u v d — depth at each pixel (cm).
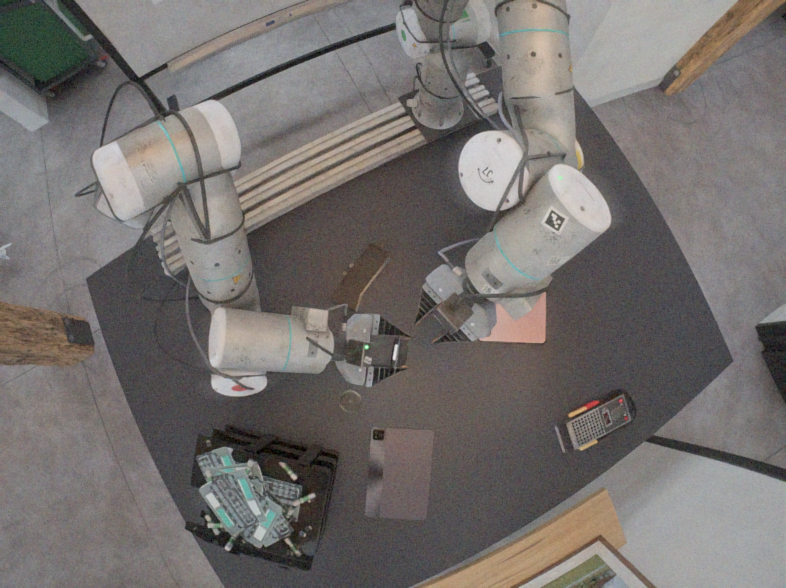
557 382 110.6
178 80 232.7
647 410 108.7
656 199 217.5
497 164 47.6
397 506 104.1
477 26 81.1
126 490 187.8
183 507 103.9
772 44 243.4
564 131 53.0
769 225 215.6
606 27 144.1
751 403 194.7
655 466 143.8
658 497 122.5
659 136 225.7
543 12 45.4
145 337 112.9
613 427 104.0
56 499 185.4
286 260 117.0
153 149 42.3
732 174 222.0
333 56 233.8
